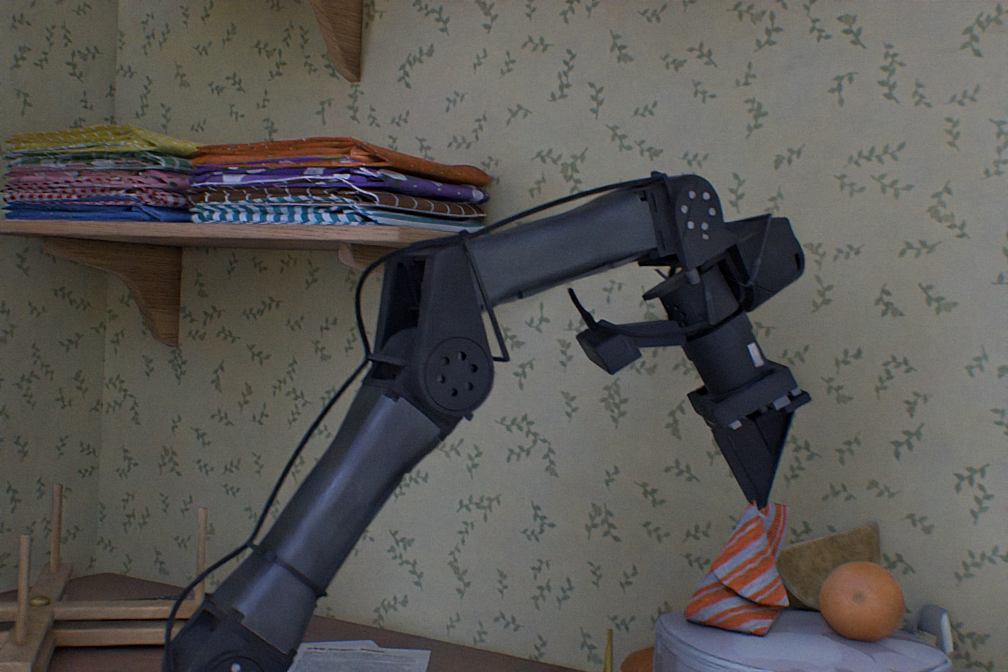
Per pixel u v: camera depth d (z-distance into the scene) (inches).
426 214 55.52
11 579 68.38
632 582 56.10
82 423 71.68
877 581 43.07
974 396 48.94
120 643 56.38
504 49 59.54
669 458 55.25
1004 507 48.39
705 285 42.98
